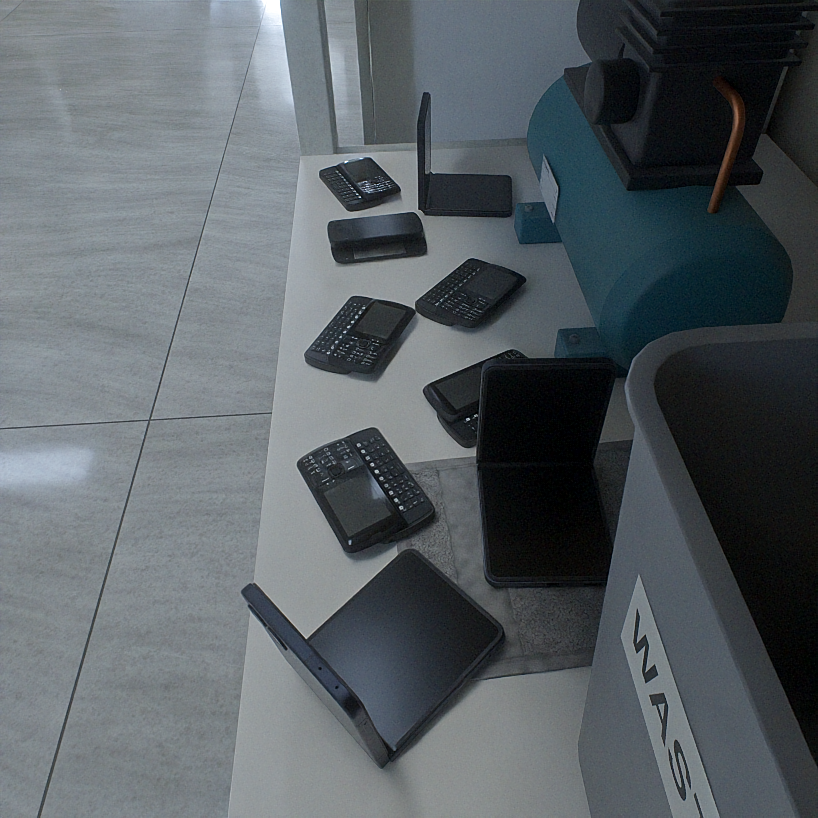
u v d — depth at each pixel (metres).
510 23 1.038
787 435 0.281
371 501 0.548
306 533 0.551
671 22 0.482
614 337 0.571
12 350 0.964
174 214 1.214
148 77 1.666
